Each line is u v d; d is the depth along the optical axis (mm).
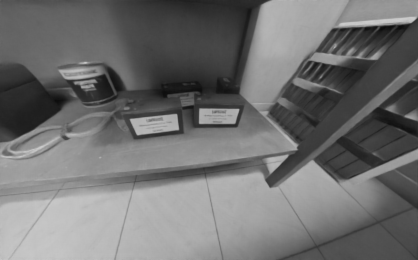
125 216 343
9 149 238
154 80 623
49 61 474
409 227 328
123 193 396
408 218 347
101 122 337
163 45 519
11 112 276
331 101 529
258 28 528
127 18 432
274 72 701
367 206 377
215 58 597
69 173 223
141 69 573
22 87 302
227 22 496
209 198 398
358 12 469
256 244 302
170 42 516
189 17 464
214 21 487
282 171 362
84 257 266
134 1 403
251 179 458
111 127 347
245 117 419
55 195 374
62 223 315
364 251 287
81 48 467
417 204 367
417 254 279
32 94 326
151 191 407
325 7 501
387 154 366
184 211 363
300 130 668
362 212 363
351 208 373
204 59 592
